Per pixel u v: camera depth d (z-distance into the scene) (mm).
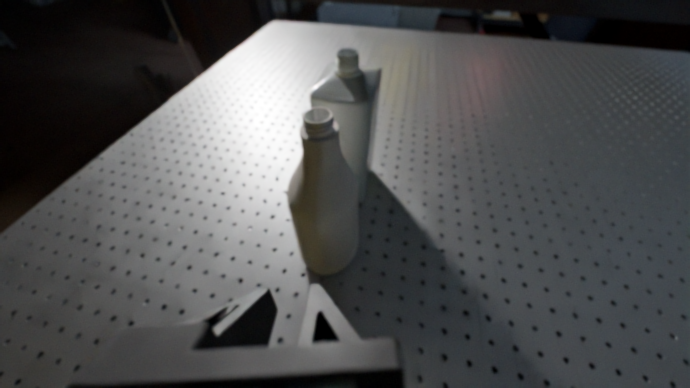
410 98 585
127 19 3601
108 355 66
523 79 644
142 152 467
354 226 263
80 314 282
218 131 511
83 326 274
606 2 807
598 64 703
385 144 476
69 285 304
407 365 250
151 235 350
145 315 282
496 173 423
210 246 338
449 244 337
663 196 387
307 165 219
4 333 269
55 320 278
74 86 2267
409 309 284
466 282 303
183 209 379
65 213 376
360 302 290
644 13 806
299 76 663
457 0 891
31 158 1619
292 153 461
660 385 235
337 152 219
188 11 1123
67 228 358
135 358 64
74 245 340
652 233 344
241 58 744
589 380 239
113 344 69
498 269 314
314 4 1607
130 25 3414
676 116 532
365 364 55
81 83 2304
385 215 369
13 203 1372
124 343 69
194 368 60
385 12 2207
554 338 263
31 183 1471
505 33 3057
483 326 272
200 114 551
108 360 65
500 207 377
